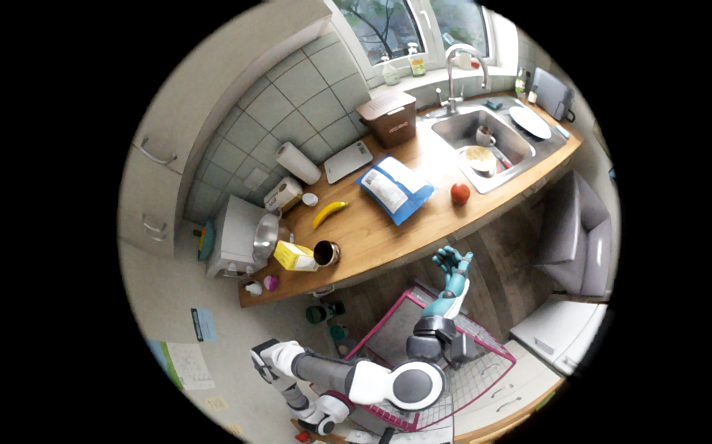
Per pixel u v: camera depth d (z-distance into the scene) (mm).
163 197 134
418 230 419
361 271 448
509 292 811
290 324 980
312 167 599
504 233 972
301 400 196
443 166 443
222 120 265
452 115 486
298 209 652
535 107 285
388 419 224
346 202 550
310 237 570
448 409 275
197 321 327
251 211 642
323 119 488
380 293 1264
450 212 396
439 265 292
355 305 1313
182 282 346
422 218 425
